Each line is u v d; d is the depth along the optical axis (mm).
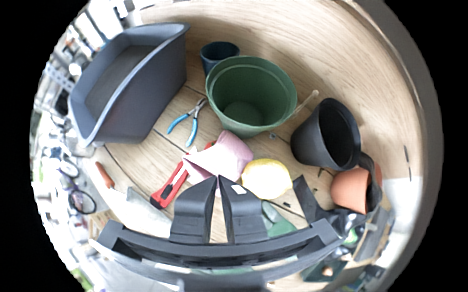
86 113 131
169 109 253
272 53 200
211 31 201
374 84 101
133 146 227
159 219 195
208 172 173
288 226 209
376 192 125
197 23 184
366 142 215
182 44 159
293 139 243
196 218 61
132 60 177
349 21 51
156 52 114
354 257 205
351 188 175
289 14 102
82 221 597
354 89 146
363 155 166
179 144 240
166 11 146
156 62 136
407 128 72
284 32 141
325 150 139
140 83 133
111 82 159
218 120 258
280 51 185
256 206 67
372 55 65
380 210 225
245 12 130
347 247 151
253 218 64
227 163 197
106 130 108
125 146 224
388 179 226
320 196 245
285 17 111
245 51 227
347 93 166
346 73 134
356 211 155
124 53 187
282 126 270
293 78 231
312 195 236
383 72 68
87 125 109
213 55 213
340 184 216
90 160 196
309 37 124
